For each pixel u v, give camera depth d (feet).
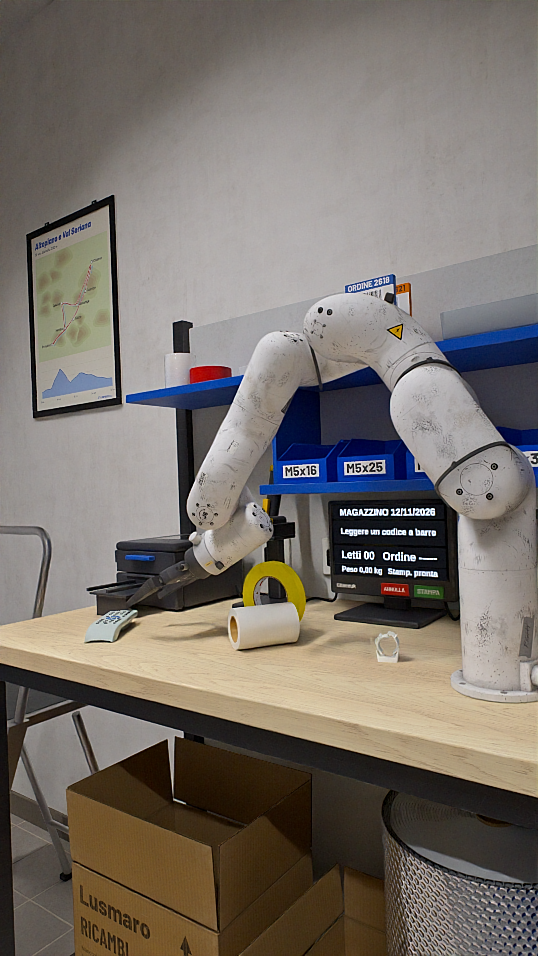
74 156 6.761
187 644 3.603
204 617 4.332
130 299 6.277
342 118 4.821
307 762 2.616
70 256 6.793
